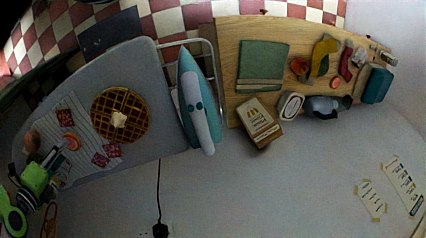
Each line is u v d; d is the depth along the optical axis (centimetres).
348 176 48.0
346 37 41.2
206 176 53.2
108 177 55.6
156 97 32.7
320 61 50.1
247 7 74.6
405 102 66.6
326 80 58.7
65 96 20.2
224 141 63.6
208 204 46.5
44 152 24.9
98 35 53.1
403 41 41.8
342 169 50.2
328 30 38.8
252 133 48.1
